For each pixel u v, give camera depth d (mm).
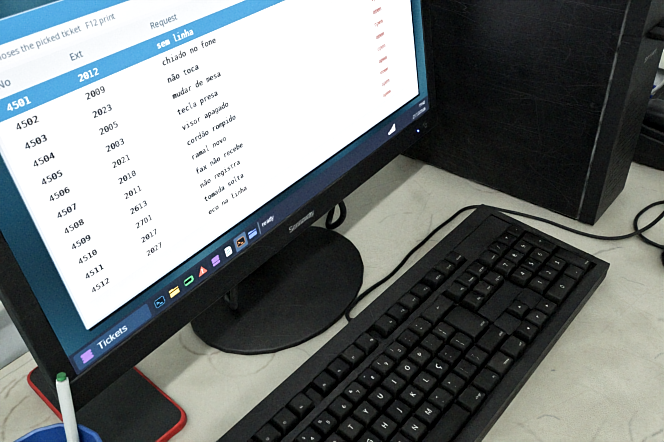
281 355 591
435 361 540
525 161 736
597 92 637
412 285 618
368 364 544
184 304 493
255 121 511
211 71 464
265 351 591
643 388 541
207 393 560
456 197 784
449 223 742
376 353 553
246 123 504
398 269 677
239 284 652
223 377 573
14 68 354
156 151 442
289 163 556
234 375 575
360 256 692
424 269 636
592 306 622
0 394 570
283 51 518
